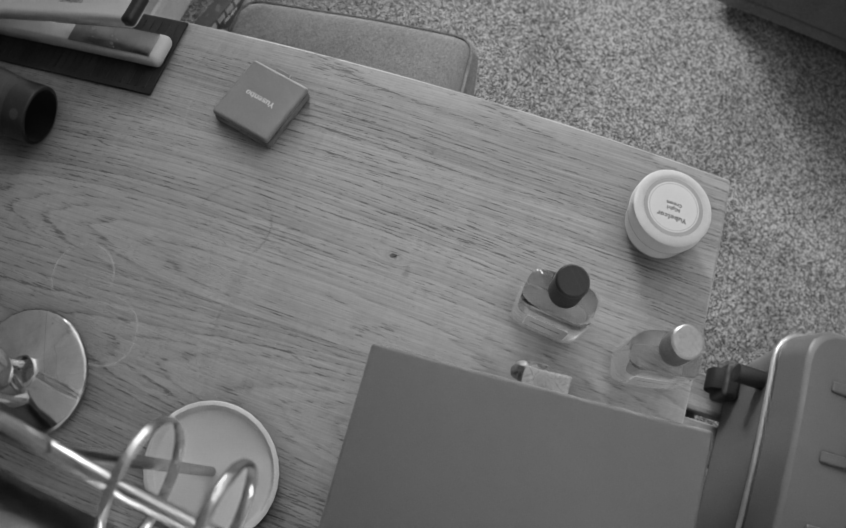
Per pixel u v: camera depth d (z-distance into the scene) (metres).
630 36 1.521
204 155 0.581
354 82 0.602
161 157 0.581
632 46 1.512
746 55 1.514
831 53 1.525
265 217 0.565
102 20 0.542
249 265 0.553
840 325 1.324
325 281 0.549
